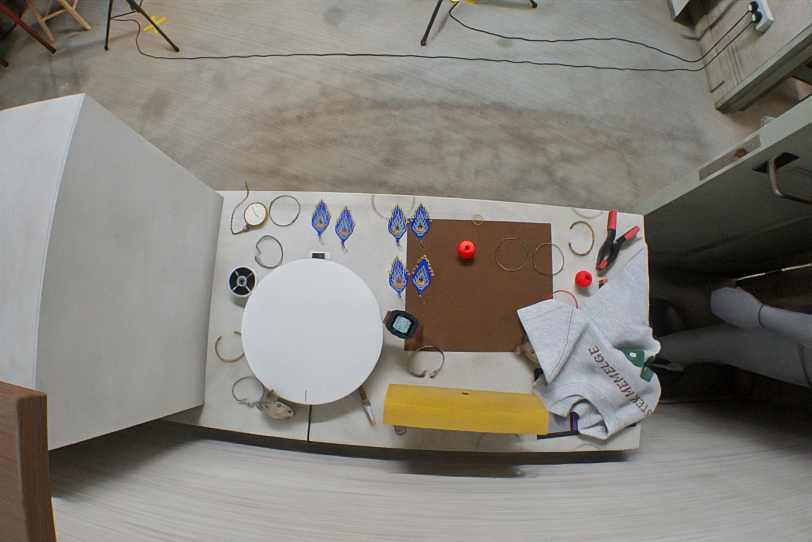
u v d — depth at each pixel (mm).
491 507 532
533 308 726
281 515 461
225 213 754
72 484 414
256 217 744
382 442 705
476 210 755
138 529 356
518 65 1725
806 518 372
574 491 587
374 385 717
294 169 1661
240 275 732
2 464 124
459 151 1671
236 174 1660
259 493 520
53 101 361
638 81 1724
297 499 518
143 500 427
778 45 1215
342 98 1701
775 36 1220
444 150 1671
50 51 1747
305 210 755
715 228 1035
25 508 124
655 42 1756
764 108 1723
